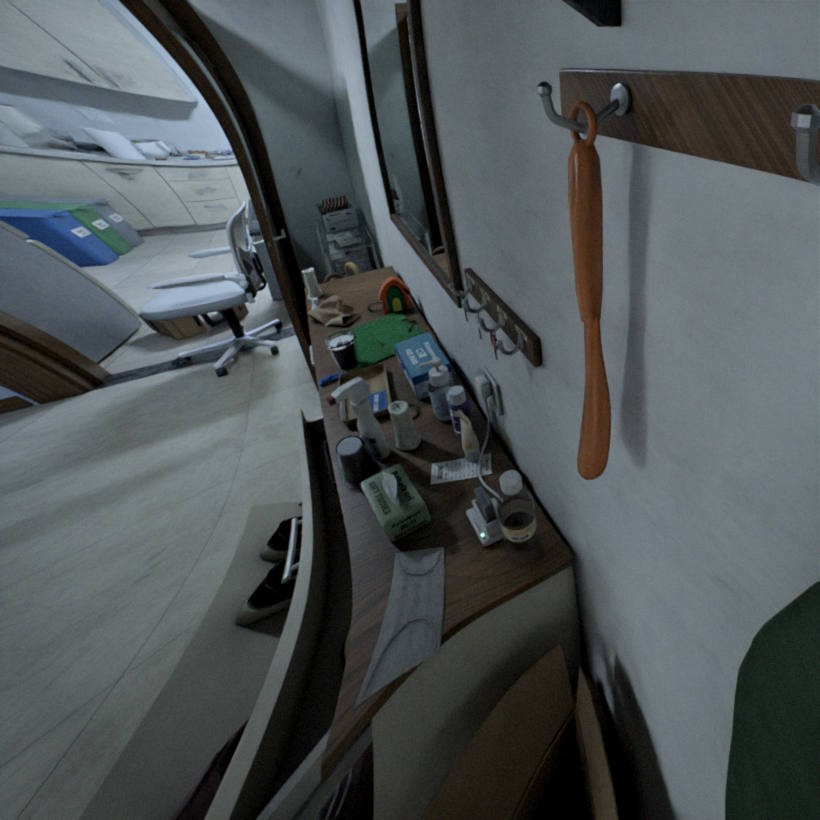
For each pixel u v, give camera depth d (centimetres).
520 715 74.7
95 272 404.6
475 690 76.7
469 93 62.0
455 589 70.4
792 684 21.4
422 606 67.5
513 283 67.9
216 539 173.8
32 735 149.7
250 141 247.9
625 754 87.1
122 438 226.3
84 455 221.6
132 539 182.2
